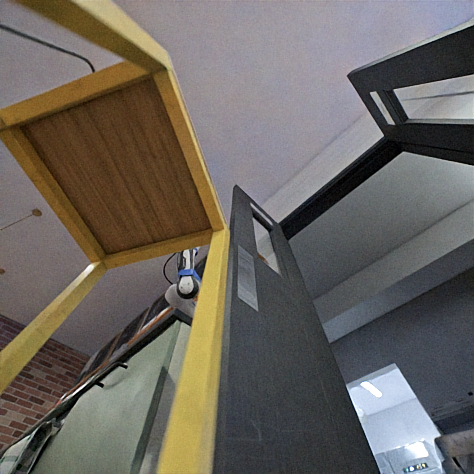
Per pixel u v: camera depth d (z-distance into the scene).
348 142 2.001
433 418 2.220
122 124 0.455
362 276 2.970
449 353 2.630
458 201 2.576
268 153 2.346
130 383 0.618
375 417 4.839
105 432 0.539
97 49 1.949
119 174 0.503
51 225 2.773
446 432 2.266
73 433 0.684
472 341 2.556
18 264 3.063
